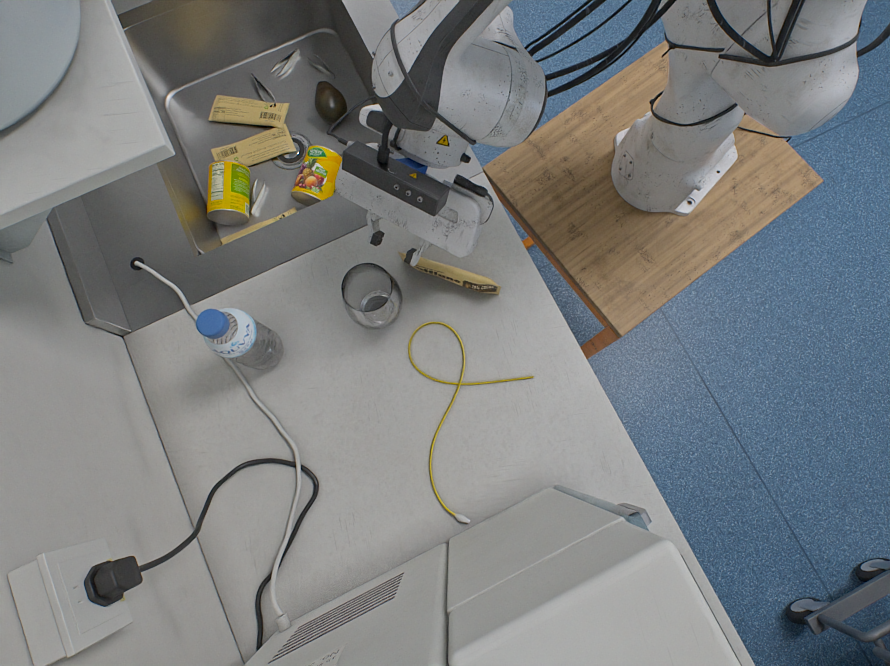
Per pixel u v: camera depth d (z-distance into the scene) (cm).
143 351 85.5
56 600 46.2
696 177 88.0
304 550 79.2
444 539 79.4
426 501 80.6
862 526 160.7
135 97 49.8
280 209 112.9
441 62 48.2
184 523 78.6
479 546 62.1
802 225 180.5
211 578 78.8
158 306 87.0
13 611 46.2
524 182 97.9
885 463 164.4
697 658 33.6
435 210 62.1
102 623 49.6
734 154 97.9
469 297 87.1
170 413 83.5
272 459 81.3
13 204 47.7
